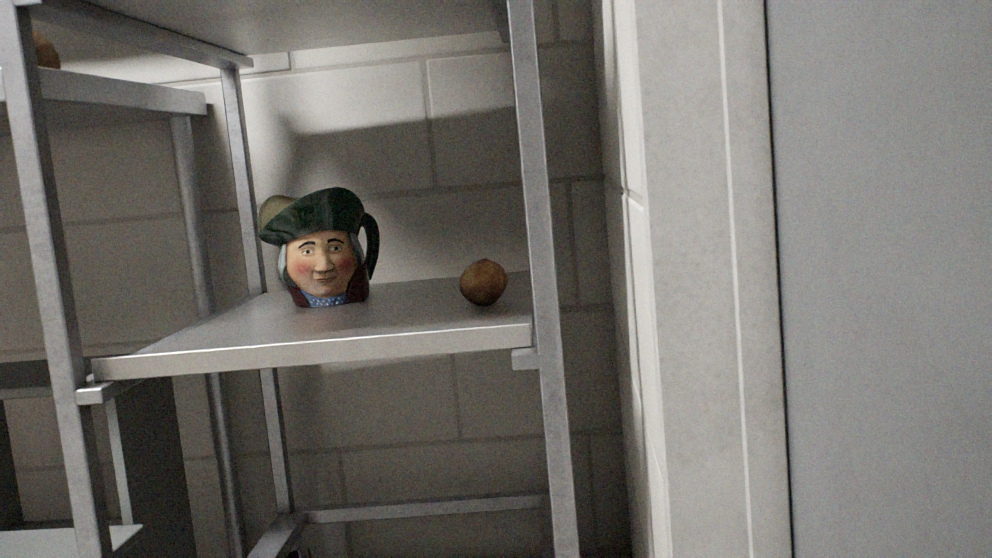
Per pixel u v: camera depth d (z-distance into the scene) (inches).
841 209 17.93
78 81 43.65
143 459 53.55
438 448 61.61
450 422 61.32
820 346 20.38
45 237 33.29
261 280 57.20
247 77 59.18
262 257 57.68
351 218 49.01
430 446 61.65
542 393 33.31
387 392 61.38
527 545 62.08
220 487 63.28
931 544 14.50
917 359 14.47
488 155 58.59
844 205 17.71
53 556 48.15
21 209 61.59
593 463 60.88
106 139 60.46
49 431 63.69
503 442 61.18
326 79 58.72
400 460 61.95
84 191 61.08
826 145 18.62
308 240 47.98
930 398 14.05
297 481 62.78
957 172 12.40
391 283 55.93
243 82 59.17
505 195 58.87
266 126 59.45
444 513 58.69
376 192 59.49
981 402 12.23
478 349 34.32
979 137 11.65
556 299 32.81
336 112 58.97
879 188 15.61
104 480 63.90
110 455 63.58
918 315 14.27
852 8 16.27
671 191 24.20
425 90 58.39
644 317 29.82
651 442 32.06
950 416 13.32
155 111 51.90
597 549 61.79
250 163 56.88
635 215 30.18
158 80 59.59
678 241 24.37
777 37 22.08
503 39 53.58
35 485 64.36
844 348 18.50
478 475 61.64
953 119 12.39
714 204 24.16
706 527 25.42
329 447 62.28
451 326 39.45
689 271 24.46
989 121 11.34
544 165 32.15
